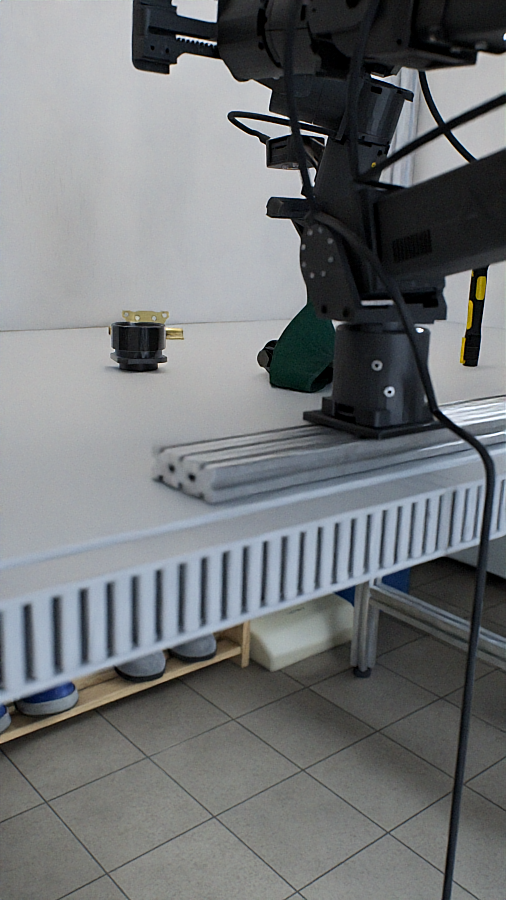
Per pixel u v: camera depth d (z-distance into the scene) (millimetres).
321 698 1704
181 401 704
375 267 453
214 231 1350
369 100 706
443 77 1478
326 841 1301
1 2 1066
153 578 364
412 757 1520
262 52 561
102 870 1227
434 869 1252
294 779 1446
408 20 443
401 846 1296
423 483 496
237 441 487
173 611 376
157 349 849
